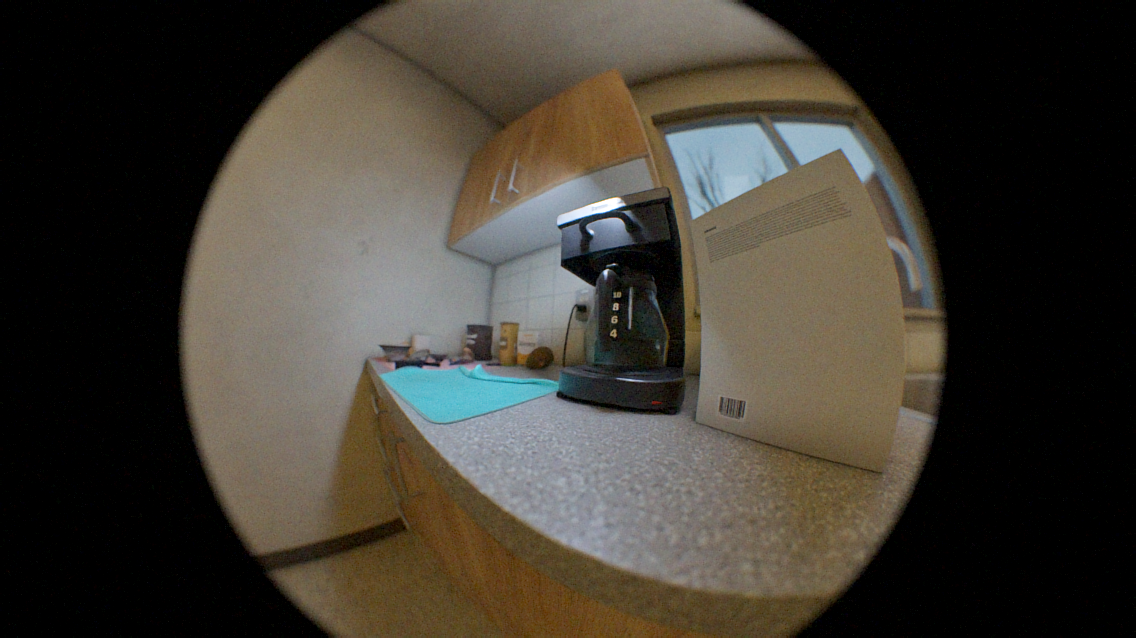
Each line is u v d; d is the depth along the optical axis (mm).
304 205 269
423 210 704
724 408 149
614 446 144
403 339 691
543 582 103
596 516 70
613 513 72
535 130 554
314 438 335
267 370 223
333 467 367
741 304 140
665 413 215
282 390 264
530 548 63
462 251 889
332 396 426
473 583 194
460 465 103
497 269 1078
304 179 231
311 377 365
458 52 341
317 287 381
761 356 120
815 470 51
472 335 797
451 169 774
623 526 62
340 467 391
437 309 826
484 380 393
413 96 433
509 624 139
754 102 290
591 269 418
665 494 80
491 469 105
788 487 51
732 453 105
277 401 241
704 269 178
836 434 51
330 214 367
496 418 196
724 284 156
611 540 55
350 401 484
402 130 483
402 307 684
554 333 826
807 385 80
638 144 331
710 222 162
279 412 241
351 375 499
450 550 231
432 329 807
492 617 174
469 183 800
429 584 302
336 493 340
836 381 59
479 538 158
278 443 211
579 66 525
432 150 652
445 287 855
